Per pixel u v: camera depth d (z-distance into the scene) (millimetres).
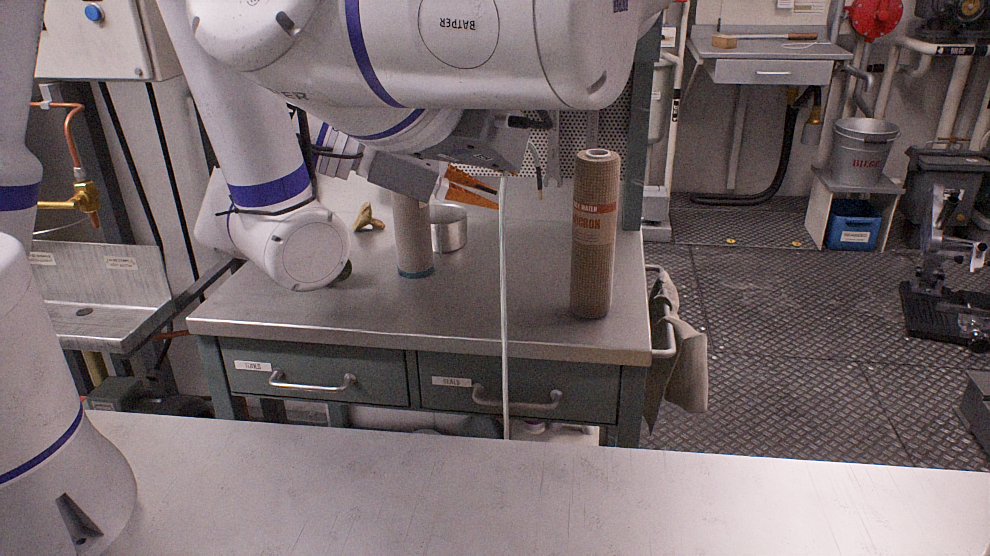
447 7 314
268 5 341
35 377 568
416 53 332
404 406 1076
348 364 1049
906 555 614
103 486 641
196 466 730
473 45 318
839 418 2097
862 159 2985
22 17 640
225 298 1091
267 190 716
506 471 717
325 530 650
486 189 961
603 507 671
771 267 3013
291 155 721
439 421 1651
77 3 1034
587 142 1242
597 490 691
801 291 2815
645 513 663
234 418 1135
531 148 721
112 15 1035
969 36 2995
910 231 3150
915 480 695
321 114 418
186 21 621
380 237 1294
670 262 3073
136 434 778
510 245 1253
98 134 1381
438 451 746
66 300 1237
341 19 339
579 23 295
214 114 671
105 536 632
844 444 1993
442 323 1012
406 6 323
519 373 1009
